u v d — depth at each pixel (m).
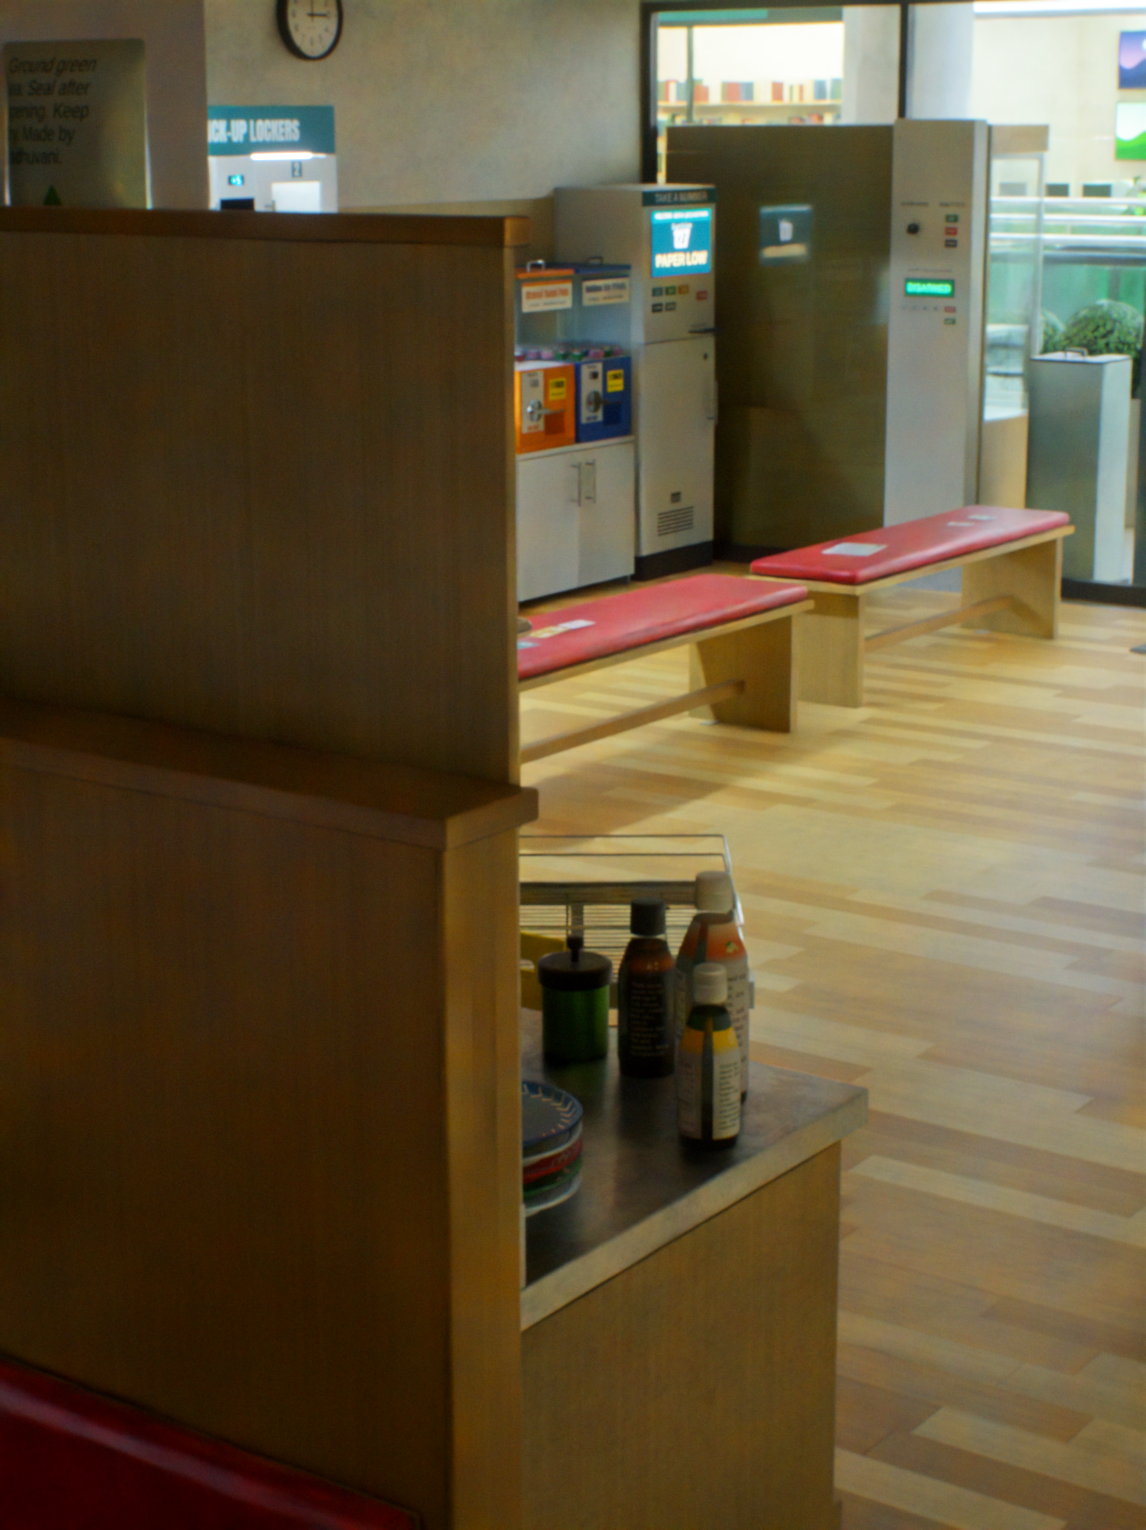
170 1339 2.112
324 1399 2.021
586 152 10.413
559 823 6.857
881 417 10.427
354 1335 1.989
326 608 1.998
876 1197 4.481
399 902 1.878
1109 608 9.782
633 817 6.912
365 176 9.374
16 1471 2.169
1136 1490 3.524
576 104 10.318
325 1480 2.030
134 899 2.037
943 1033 5.278
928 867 6.440
